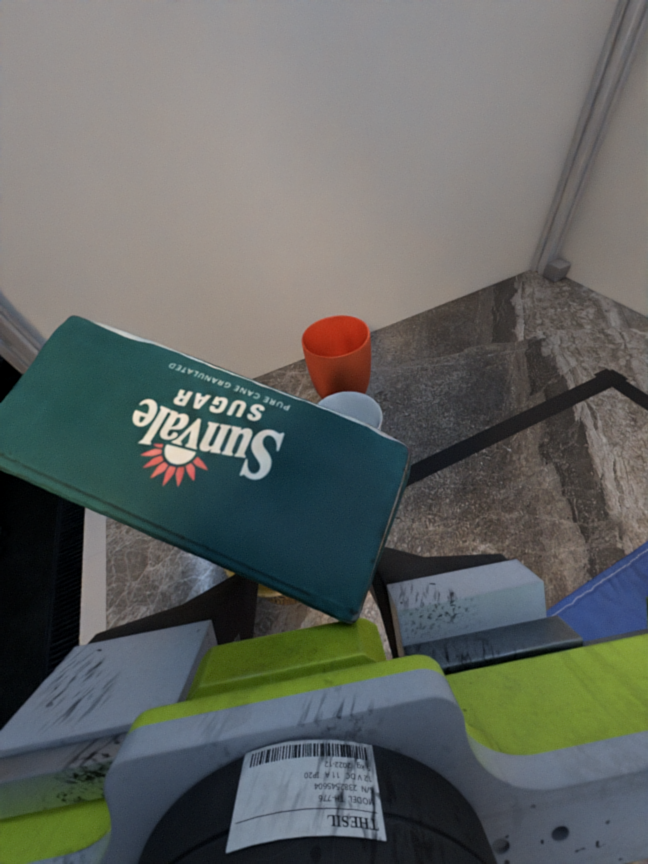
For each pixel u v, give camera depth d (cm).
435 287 61.2
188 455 7.1
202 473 7.0
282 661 5.9
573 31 42.0
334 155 41.1
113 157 33.8
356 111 39.0
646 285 53.1
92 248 38.1
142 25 29.1
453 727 5.1
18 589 136.5
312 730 5.0
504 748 6.1
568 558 35.0
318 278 51.2
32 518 156.9
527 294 62.8
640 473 39.3
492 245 59.7
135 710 6.9
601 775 5.5
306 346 44.8
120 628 10.1
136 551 42.3
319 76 35.7
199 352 51.8
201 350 51.7
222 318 49.6
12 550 148.0
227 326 50.7
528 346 54.5
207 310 47.9
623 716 6.2
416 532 38.8
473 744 5.6
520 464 42.2
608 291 58.5
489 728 6.4
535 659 7.7
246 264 45.7
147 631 9.8
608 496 38.2
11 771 6.3
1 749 6.6
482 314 61.1
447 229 54.1
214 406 7.5
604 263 57.3
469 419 47.4
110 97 31.1
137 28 29.1
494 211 55.2
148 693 7.3
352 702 5.2
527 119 47.2
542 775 5.6
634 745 5.8
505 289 64.7
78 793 6.2
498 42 39.8
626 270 54.8
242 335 52.7
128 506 6.8
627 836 5.6
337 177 42.9
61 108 30.4
